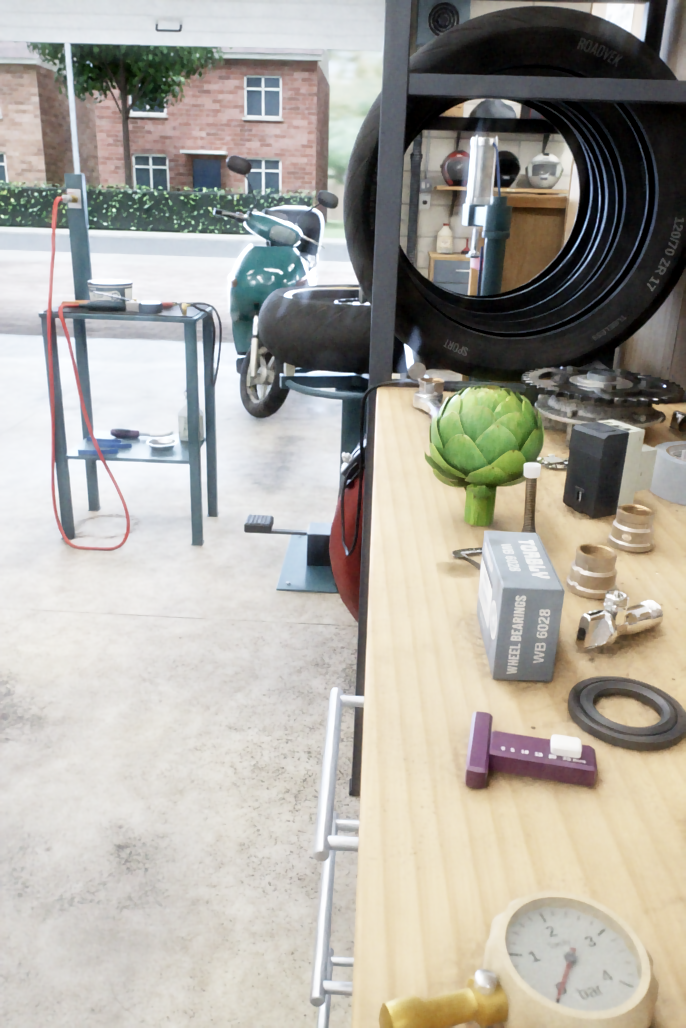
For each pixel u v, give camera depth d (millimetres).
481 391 762
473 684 545
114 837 1579
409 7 1200
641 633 616
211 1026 1229
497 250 2370
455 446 748
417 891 381
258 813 1651
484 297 1965
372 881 386
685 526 823
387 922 365
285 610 2453
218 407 4706
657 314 1800
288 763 1798
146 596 2510
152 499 3290
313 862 1535
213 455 3051
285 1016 1248
